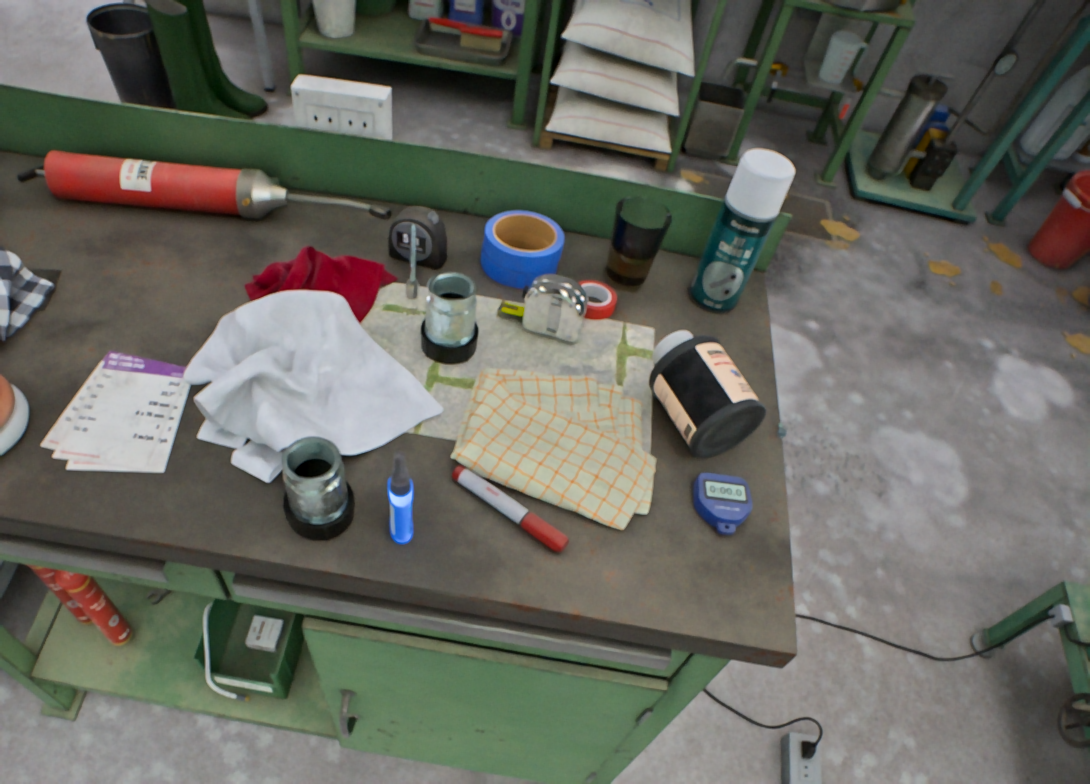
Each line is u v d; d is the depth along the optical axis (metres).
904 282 2.387
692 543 0.724
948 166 2.510
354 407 0.746
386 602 0.717
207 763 1.415
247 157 0.901
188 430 0.732
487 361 0.812
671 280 0.917
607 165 2.525
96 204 0.894
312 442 0.634
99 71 2.550
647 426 0.789
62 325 0.787
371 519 0.701
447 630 0.730
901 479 1.944
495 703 0.954
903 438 2.020
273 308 0.732
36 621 1.314
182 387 0.756
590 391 0.782
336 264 0.823
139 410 0.737
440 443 0.752
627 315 0.874
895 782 1.531
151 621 1.337
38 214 0.876
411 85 2.680
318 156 0.890
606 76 2.272
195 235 0.878
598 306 0.849
